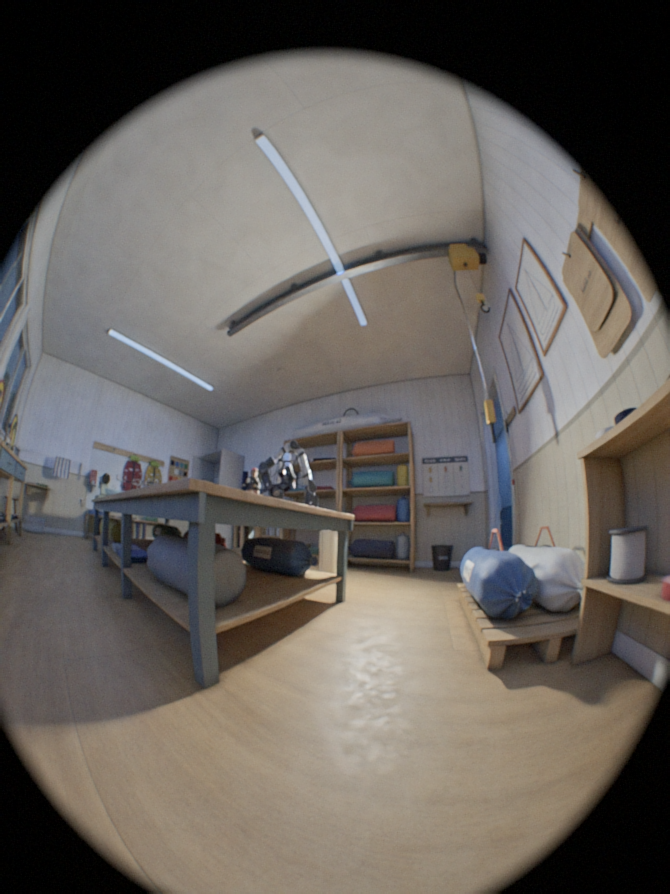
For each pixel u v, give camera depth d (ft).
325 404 14.908
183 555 2.911
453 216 3.458
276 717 1.707
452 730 1.338
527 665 1.814
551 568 2.278
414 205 3.557
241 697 1.913
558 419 2.951
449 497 10.786
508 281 3.492
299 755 1.271
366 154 2.332
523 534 5.192
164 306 6.676
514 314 3.799
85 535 8.349
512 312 3.874
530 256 2.016
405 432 11.784
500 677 1.841
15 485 3.957
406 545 10.452
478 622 2.780
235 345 10.022
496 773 0.687
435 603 5.234
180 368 10.952
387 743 1.374
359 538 12.820
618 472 1.198
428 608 4.923
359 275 6.451
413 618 4.396
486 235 3.466
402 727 1.542
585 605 1.355
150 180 1.669
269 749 1.294
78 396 7.994
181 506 2.164
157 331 7.899
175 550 3.060
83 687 0.950
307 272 6.425
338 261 5.807
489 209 2.515
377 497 12.614
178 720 1.307
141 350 8.521
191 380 12.416
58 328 4.251
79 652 1.347
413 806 0.708
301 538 14.564
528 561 3.118
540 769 0.451
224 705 1.723
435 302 6.963
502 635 2.171
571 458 2.612
